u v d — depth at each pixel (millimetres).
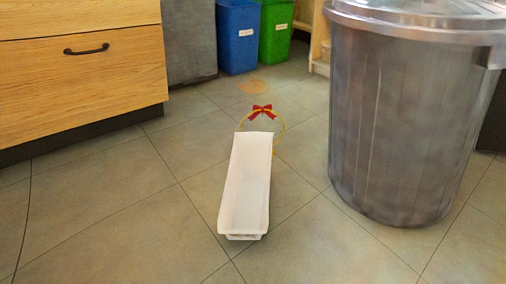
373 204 756
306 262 659
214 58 1529
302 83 1567
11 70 798
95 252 670
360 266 656
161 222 737
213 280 615
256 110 959
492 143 1051
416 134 650
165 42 1334
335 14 674
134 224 729
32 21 795
